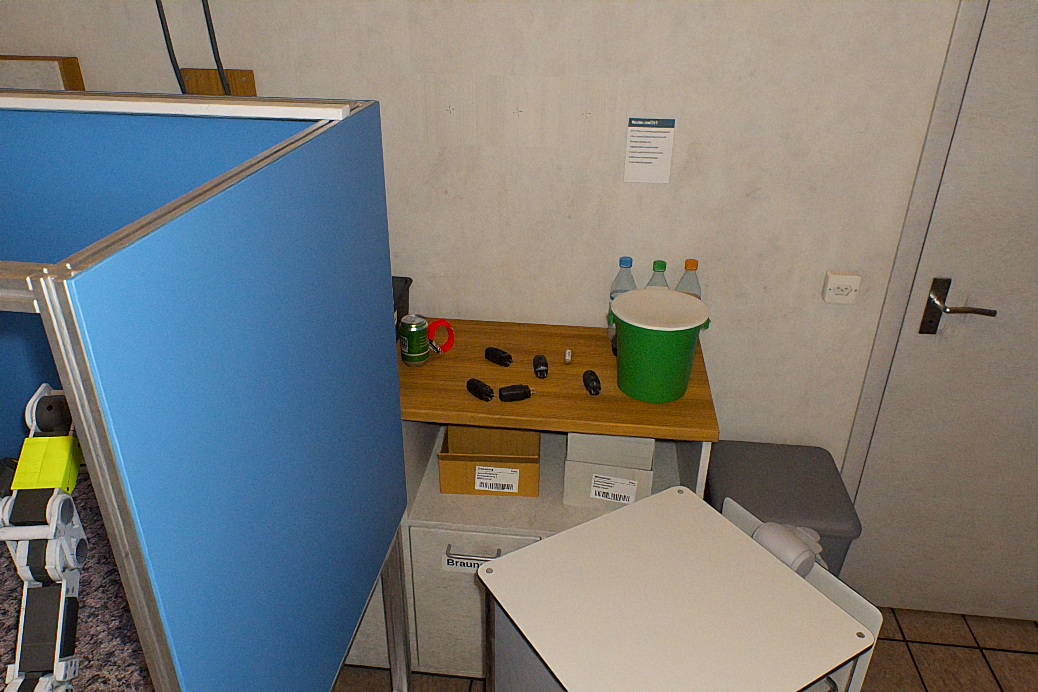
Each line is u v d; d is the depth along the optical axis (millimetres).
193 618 777
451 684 2099
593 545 1316
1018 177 1733
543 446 2096
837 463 2130
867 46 1646
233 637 868
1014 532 2166
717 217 1855
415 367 1819
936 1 1593
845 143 1742
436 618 1962
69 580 1076
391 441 1458
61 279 570
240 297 825
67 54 1863
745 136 1761
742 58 1687
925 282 1869
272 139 1294
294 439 998
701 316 1615
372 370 1307
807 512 1826
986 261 1828
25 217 1435
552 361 1849
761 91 1713
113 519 677
